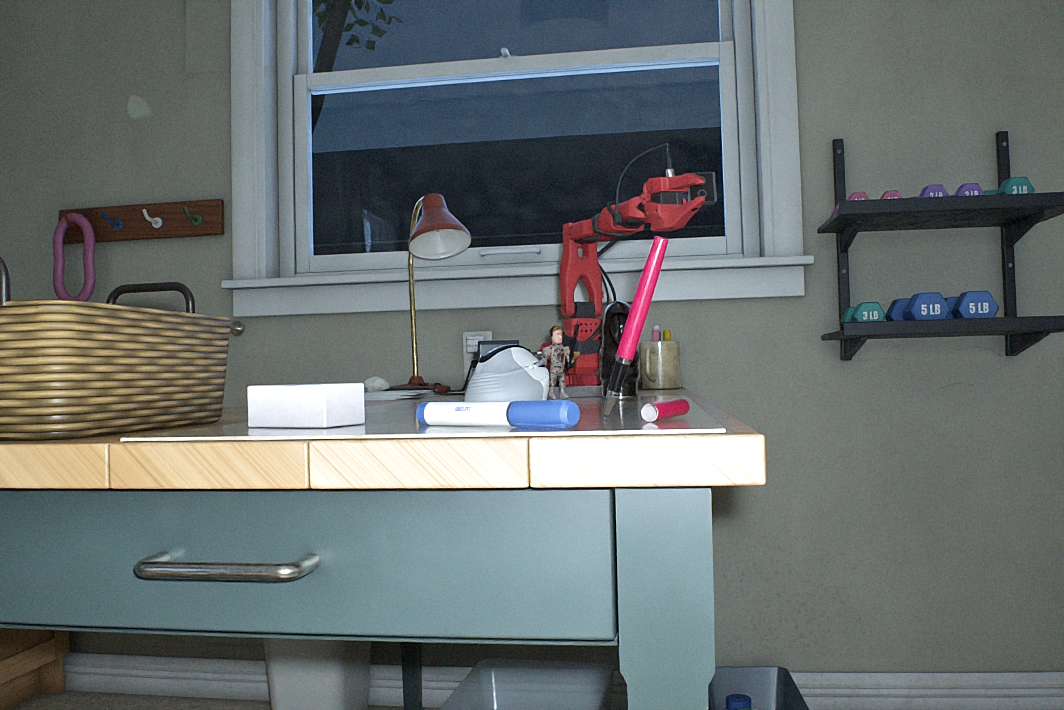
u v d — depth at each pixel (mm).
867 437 1953
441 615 575
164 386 728
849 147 1968
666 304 2021
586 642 592
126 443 568
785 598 1972
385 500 581
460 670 2071
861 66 1966
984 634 1910
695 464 515
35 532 618
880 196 1956
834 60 1975
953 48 1938
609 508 561
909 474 1938
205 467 558
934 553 1928
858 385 1957
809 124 1981
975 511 1917
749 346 1993
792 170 1971
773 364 1985
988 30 1927
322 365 2136
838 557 1957
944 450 1929
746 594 1985
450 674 2070
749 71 2075
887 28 1959
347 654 1863
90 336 632
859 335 1705
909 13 1952
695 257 2087
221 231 2162
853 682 1939
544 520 566
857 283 1961
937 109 1941
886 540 1943
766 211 1983
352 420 666
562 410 559
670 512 546
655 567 547
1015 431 1907
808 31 1984
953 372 1928
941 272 1935
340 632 585
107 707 2087
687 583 544
